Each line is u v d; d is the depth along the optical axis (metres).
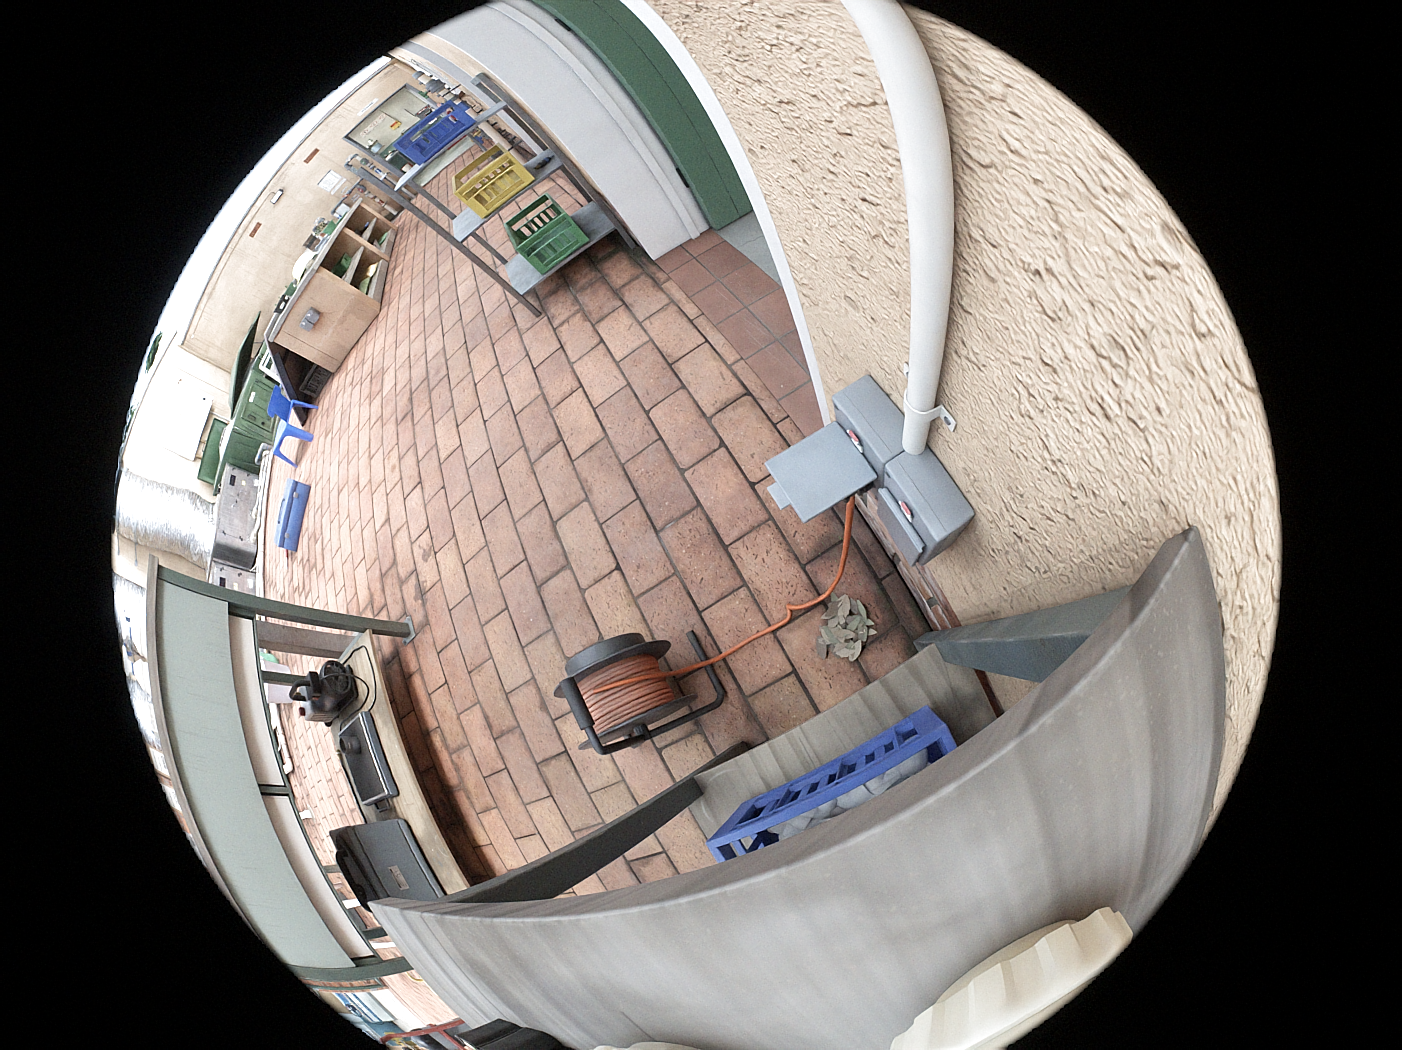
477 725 1.181
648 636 1.048
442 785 1.204
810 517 0.387
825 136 0.138
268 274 2.351
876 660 0.869
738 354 1.108
